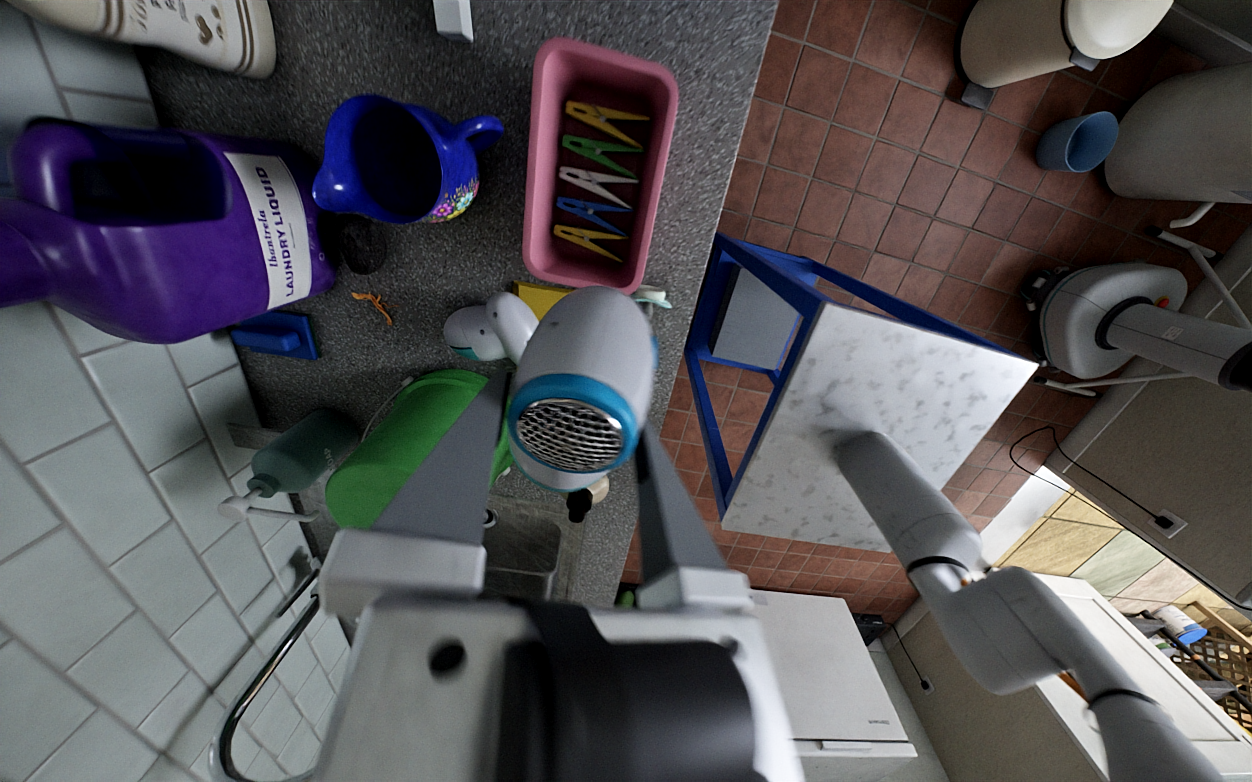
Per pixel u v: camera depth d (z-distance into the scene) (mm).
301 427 509
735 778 69
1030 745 1681
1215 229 1286
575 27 348
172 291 280
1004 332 1485
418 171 401
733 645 100
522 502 661
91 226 233
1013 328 1477
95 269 239
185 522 467
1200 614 2758
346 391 543
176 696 485
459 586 83
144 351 392
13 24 260
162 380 415
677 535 133
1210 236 1298
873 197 1227
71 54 293
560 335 136
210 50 295
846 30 1002
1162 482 1422
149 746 457
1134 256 1335
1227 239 1304
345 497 388
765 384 1582
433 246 447
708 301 1248
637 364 144
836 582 2312
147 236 257
